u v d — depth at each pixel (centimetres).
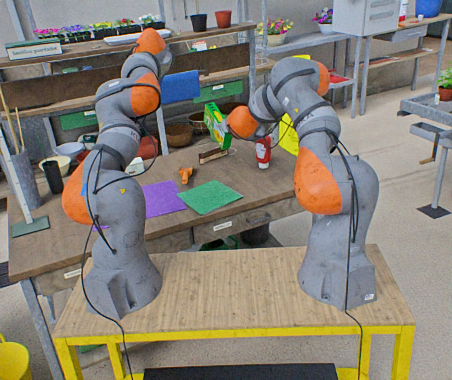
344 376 190.7
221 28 220.6
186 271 159.1
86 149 395.1
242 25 222.8
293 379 179.3
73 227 188.1
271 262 159.5
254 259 161.8
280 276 152.6
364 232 133.5
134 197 131.5
